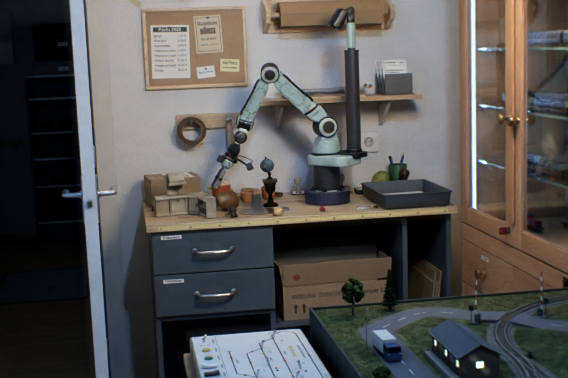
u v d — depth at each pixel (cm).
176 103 379.6
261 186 389.8
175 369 391.7
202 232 332.7
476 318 206.8
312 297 347.7
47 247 721.4
